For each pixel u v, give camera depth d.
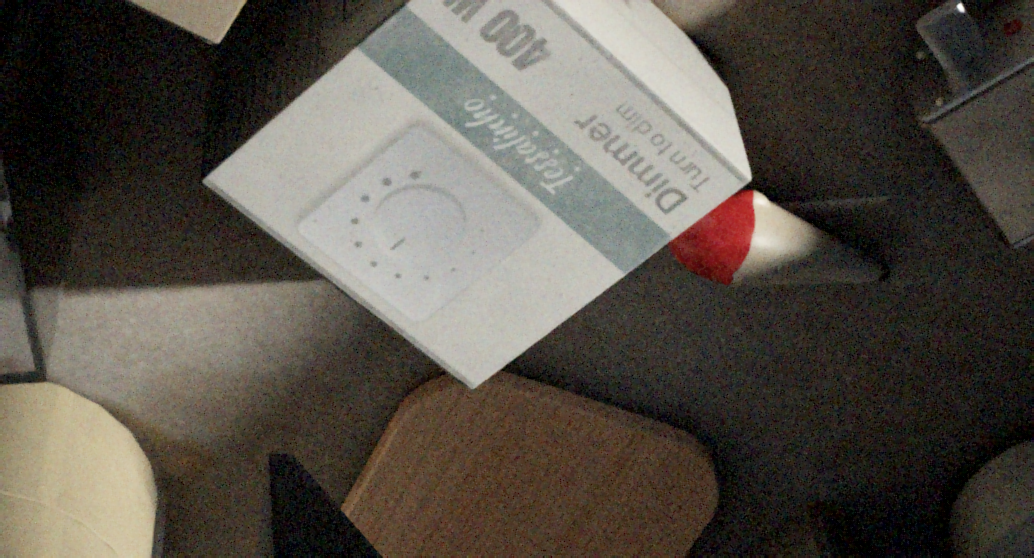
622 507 0.603
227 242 0.549
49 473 0.546
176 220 0.544
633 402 0.590
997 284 0.572
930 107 0.504
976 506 0.597
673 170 0.482
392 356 0.576
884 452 0.607
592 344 0.577
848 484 0.614
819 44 0.522
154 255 0.550
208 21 0.446
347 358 0.575
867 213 0.555
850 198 0.551
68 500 0.544
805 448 0.605
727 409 0.594
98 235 0.545
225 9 0.444
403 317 0.504
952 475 0.615
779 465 0.608
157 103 0.522
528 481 0.595
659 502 0.603
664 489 0.600
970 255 0.565
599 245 0.494
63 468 0.551
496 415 0.579
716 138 0.482
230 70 0.506
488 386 0.573
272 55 0.492
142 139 0.528
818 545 0.605
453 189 0.483
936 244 0.562
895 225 0.558
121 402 0.580
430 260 0.494
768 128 0.537
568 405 0.579
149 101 0.521
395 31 0.456
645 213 0.489
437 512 0.600
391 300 0.501
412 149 0.475
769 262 0.532
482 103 0.469
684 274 0.564
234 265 0.554
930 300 0.574
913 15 0.518
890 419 0.600
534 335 0.510
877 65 0.527
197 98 0.522
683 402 0.591
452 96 0.467
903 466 0.611
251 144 0.472
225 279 0.556
